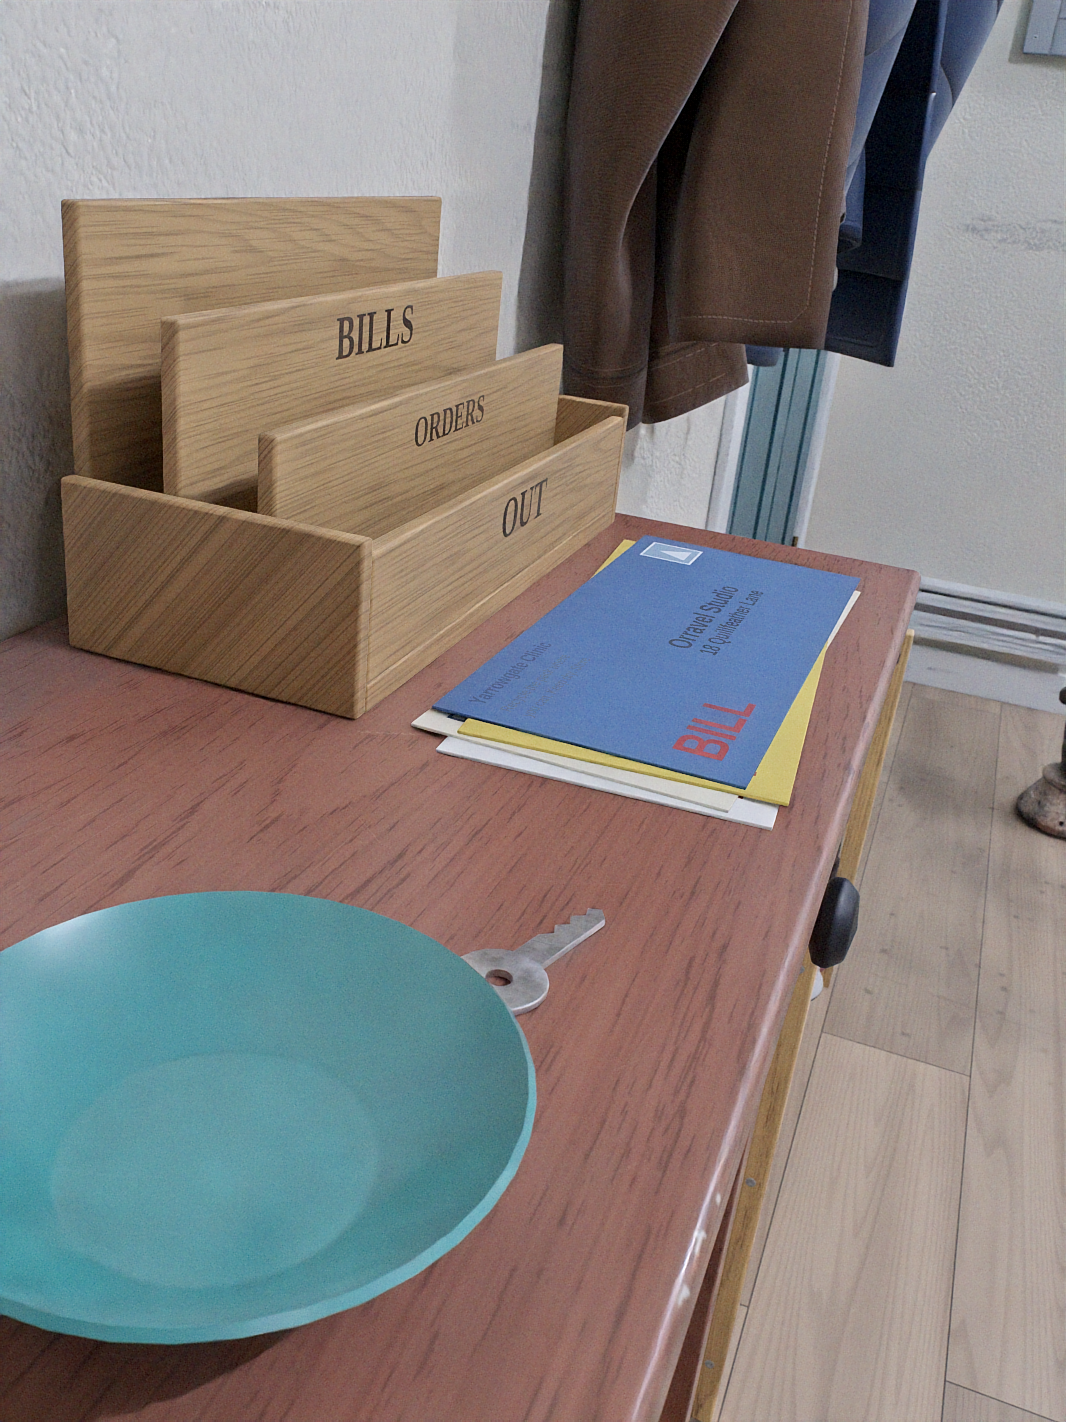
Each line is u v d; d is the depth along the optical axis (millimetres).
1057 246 2322
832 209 795
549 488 539
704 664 470
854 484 2604
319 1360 197
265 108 533
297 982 259
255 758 378
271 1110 239
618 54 768
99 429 418
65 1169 221
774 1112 935
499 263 808
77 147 436
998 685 2638
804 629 516
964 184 2340
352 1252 202
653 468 1321
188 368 397
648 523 657
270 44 526
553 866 338
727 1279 1009
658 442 1315
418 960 256
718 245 803
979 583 2586
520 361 570
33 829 330
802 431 2373
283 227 492
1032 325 2383
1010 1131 1446
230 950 261
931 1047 1572
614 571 562
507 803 368
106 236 399
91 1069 240
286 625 403
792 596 554
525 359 576
